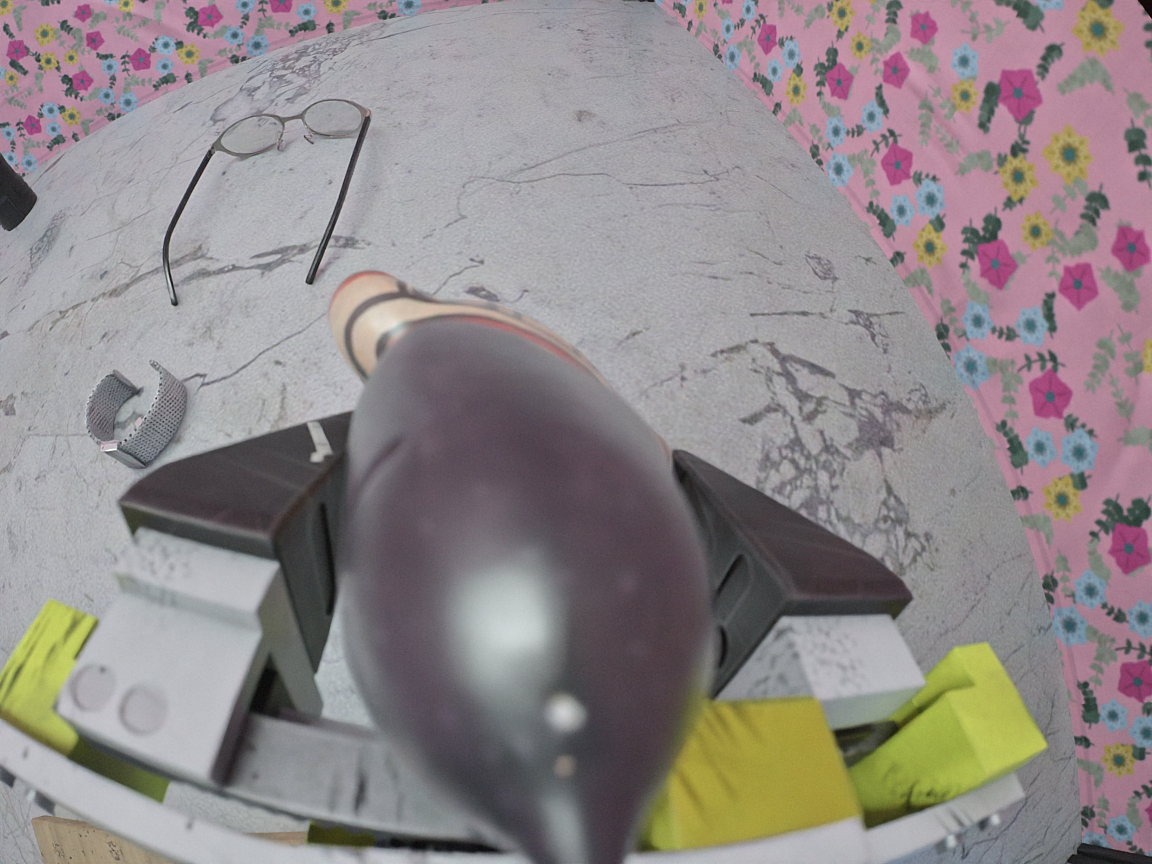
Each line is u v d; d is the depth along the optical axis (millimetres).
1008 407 211
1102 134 105
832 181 300
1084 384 158
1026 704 172
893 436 226
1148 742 108
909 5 169
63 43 216
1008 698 52
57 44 212
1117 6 63
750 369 234
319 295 238
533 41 356
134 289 238
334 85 323
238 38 329
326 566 74
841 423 226
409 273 245
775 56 297
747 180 291
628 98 321
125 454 180
